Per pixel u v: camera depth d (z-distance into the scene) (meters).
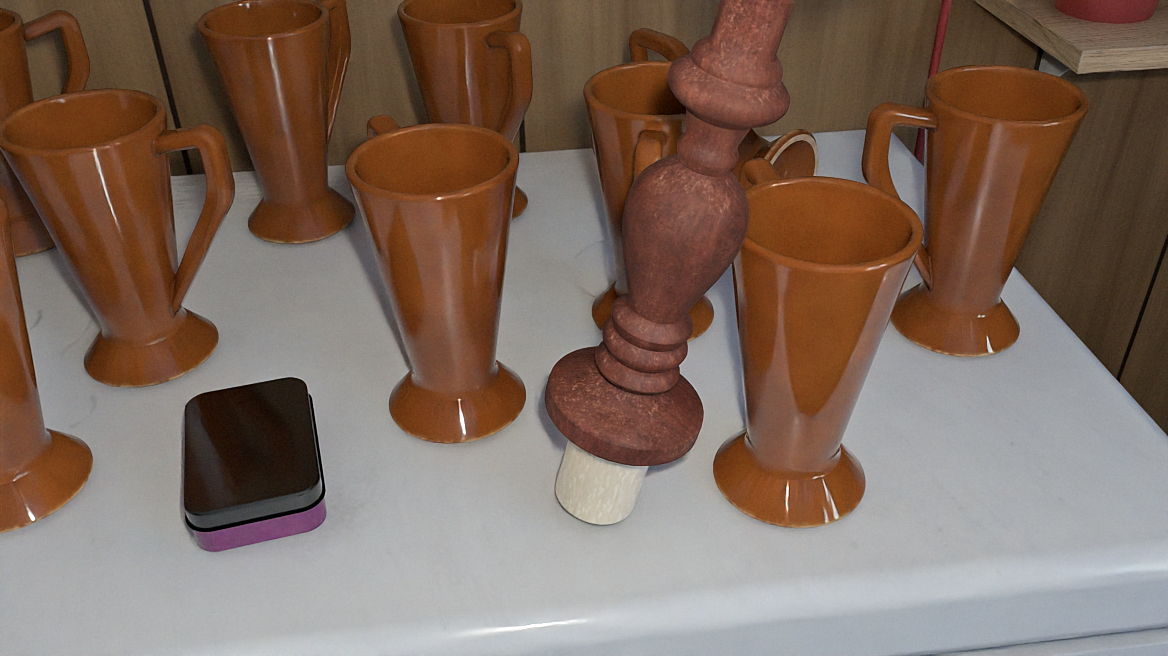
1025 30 0.876
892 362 0.593
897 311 0.621
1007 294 0.649
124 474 0.525
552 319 0.633
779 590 0.460
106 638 0.441
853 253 0.468
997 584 0.467
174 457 0.535
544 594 0.457
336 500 0.507
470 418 0.537
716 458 0.520
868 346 0.438
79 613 0.453
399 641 0.441
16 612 0.454
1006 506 0.498
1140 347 1.247
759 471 0.492
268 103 0.654
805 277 0.405
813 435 0.468
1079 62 0.804
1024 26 0.877
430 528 0.491
